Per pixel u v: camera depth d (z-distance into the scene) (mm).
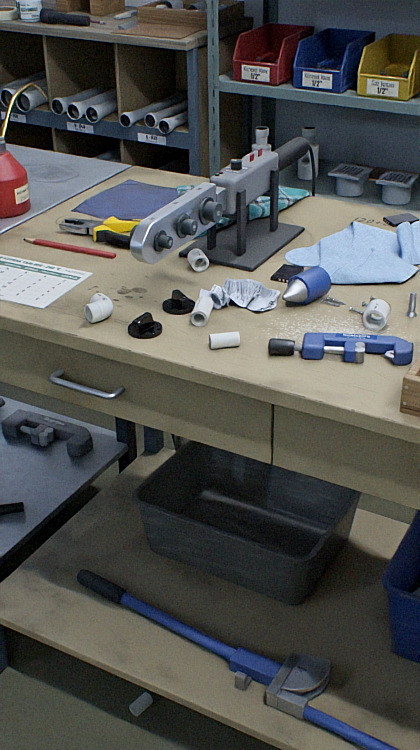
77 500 2459
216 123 2981
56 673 1970
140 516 2127
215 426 1368
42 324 1428
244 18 3167
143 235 1379
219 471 2179
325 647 1789
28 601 1906
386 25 2991
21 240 1707
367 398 1236
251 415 1326
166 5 3203
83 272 1581
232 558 1891
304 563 1803
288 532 2066
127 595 1877
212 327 1411
